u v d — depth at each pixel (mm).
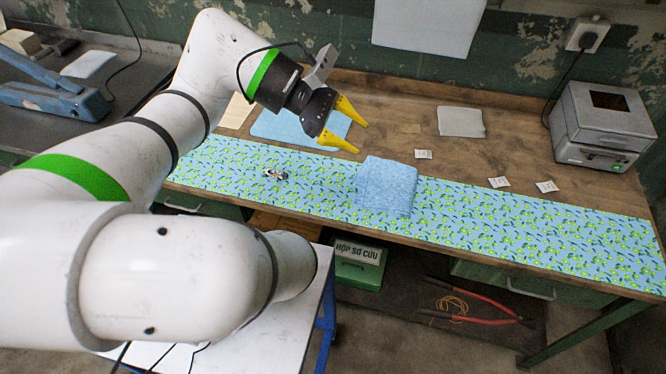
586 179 1063
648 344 1308
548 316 1611
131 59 1525
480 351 1518
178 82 595
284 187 1052
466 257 916
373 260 1496
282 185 1057
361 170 1081
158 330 250
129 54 1551
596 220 967
